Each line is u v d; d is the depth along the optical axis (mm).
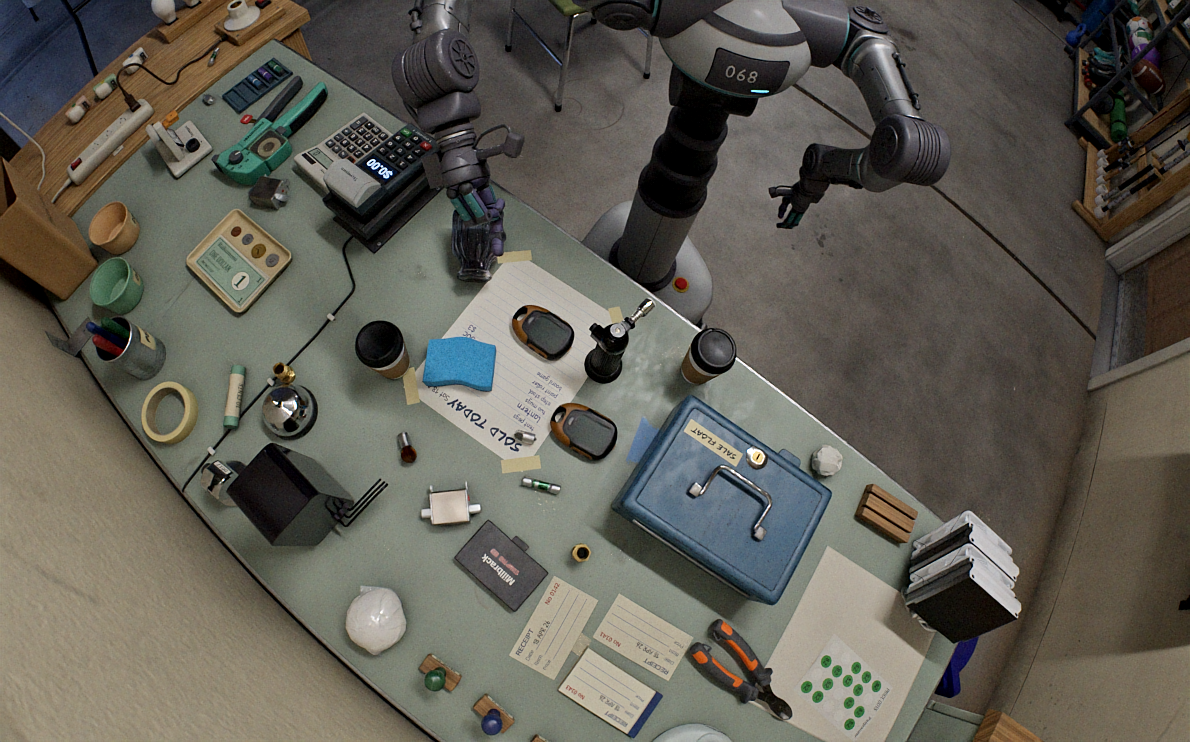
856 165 681
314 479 598
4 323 530
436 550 692
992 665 1416
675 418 697
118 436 646
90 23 1921
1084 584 1308
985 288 1901
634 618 690
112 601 362
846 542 754
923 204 1997
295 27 1034
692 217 1132
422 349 780
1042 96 2497
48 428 476
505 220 865
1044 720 1112
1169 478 1179
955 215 2007
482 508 717
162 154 800
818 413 1638
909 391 1703
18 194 556
